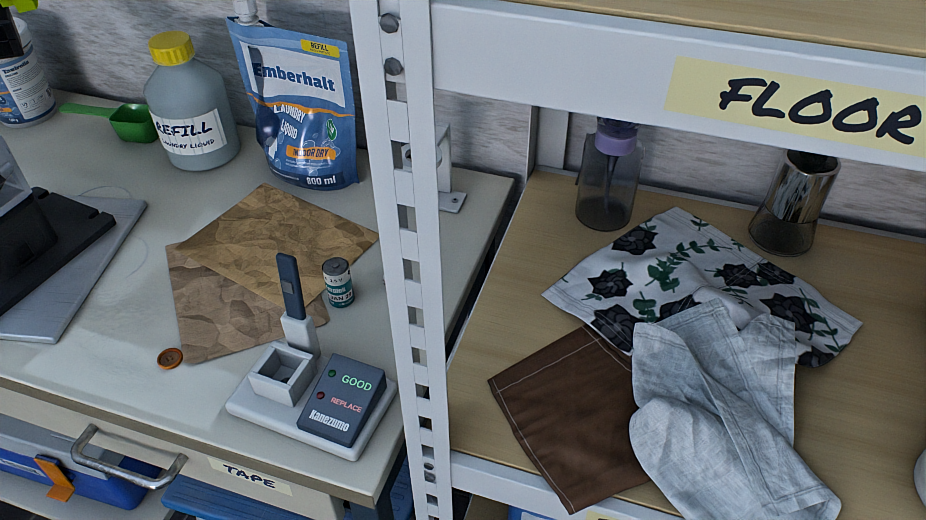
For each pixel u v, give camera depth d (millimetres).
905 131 254
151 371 641
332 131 781
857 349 613
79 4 896
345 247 755
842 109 256
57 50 967
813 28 258
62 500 1019
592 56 274
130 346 663
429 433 516
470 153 856
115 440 693
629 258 685
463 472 545
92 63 962
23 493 1112
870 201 728
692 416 515
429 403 487
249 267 732
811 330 625
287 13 802
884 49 249
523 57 284
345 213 797
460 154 862
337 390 585
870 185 715
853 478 526
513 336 628
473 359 610
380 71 309
